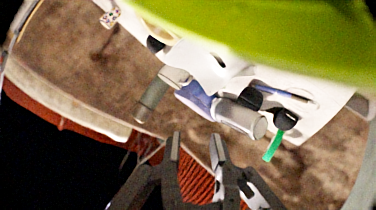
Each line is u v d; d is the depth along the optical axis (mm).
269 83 201
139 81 1021
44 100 593
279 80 173
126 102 1040
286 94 179
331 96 101
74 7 350
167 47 333
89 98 783
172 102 1380
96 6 451
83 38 537
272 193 68
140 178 73
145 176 75
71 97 671
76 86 664
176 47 136
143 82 1058
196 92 441
